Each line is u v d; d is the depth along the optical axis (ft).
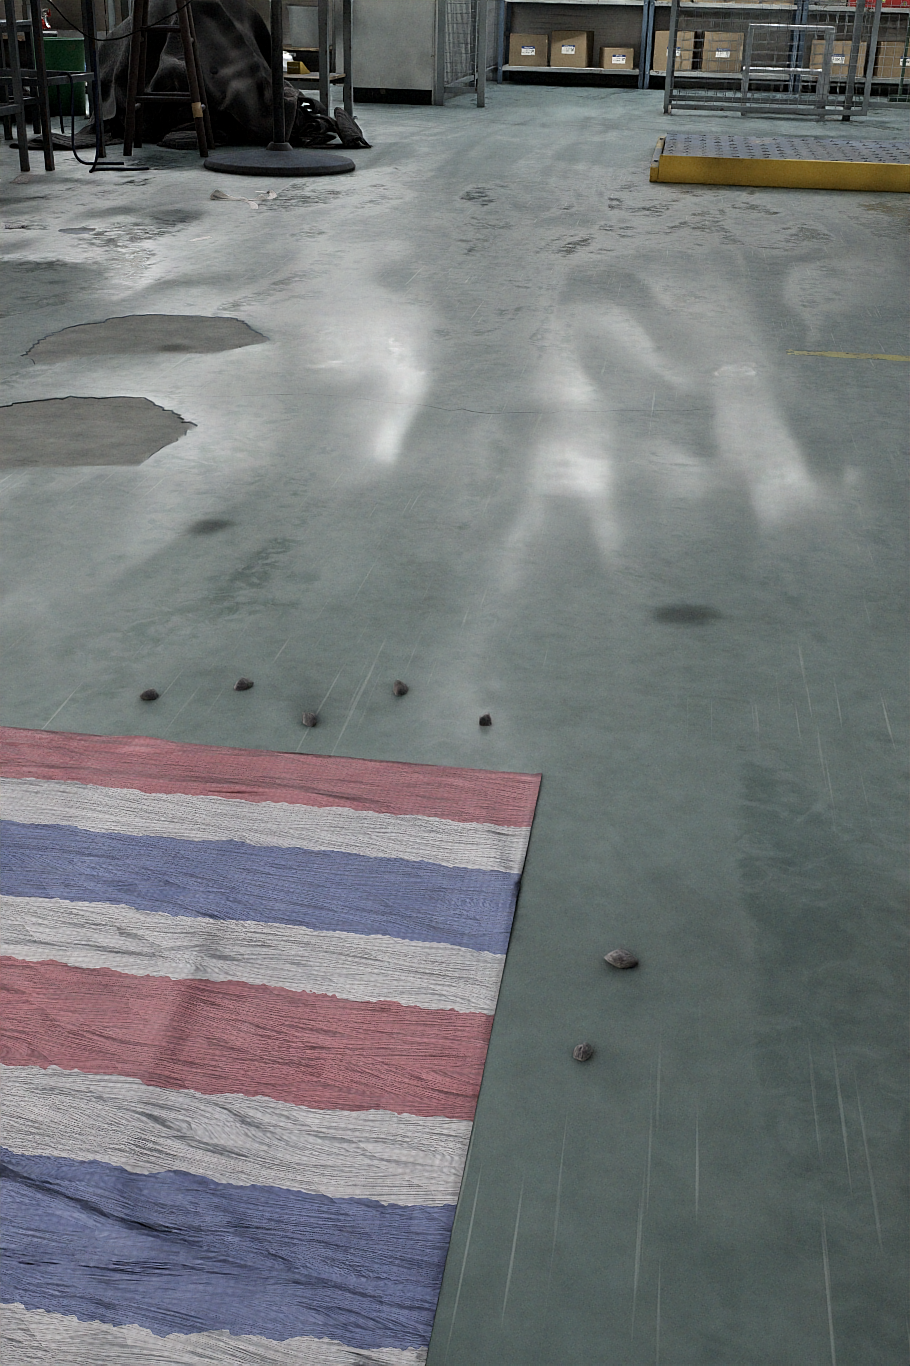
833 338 9.549
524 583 5.494
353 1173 2.749
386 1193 2.706
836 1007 3.238
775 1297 2.513
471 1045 3.089
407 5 26.516
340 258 11.861
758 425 7.582
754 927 3.507
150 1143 2.806
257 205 14.513
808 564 5.750
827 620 5.240
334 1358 2.374
